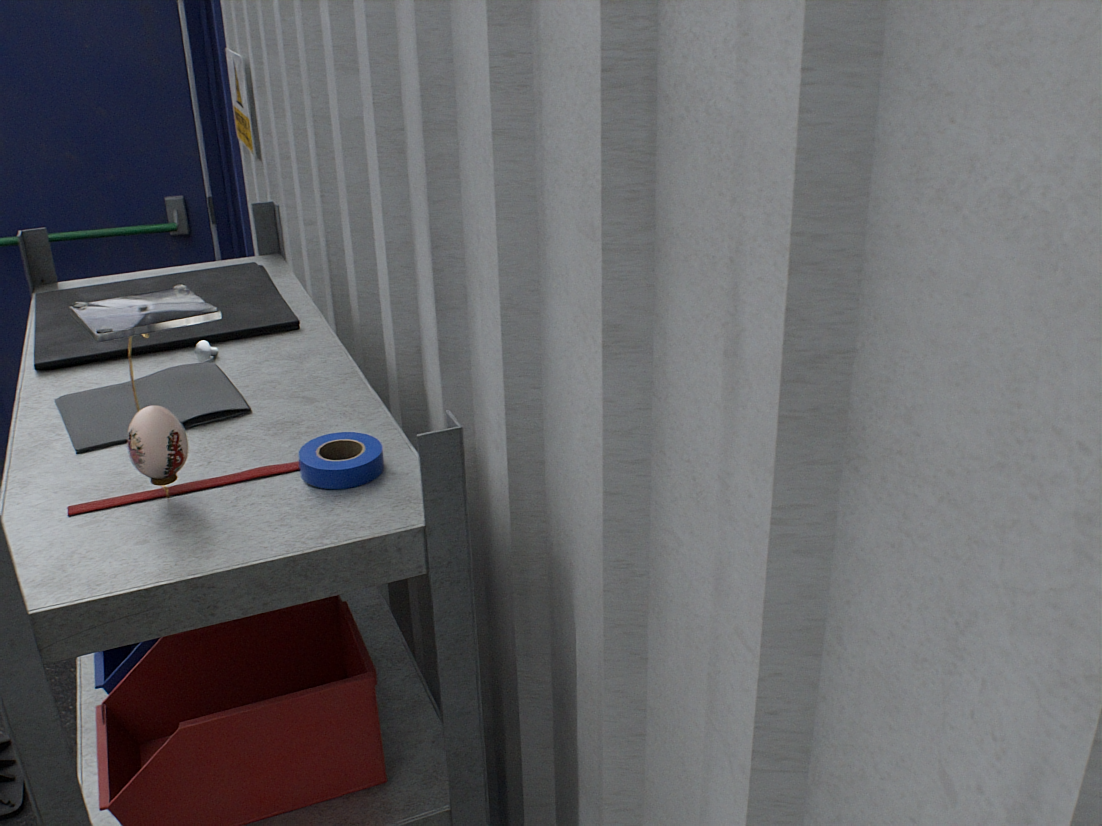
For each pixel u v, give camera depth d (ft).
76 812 2.521
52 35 10.345
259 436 3.147
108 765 2.936
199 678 3.288
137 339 3.873
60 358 3.704
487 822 3.102
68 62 10.482
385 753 3.256
